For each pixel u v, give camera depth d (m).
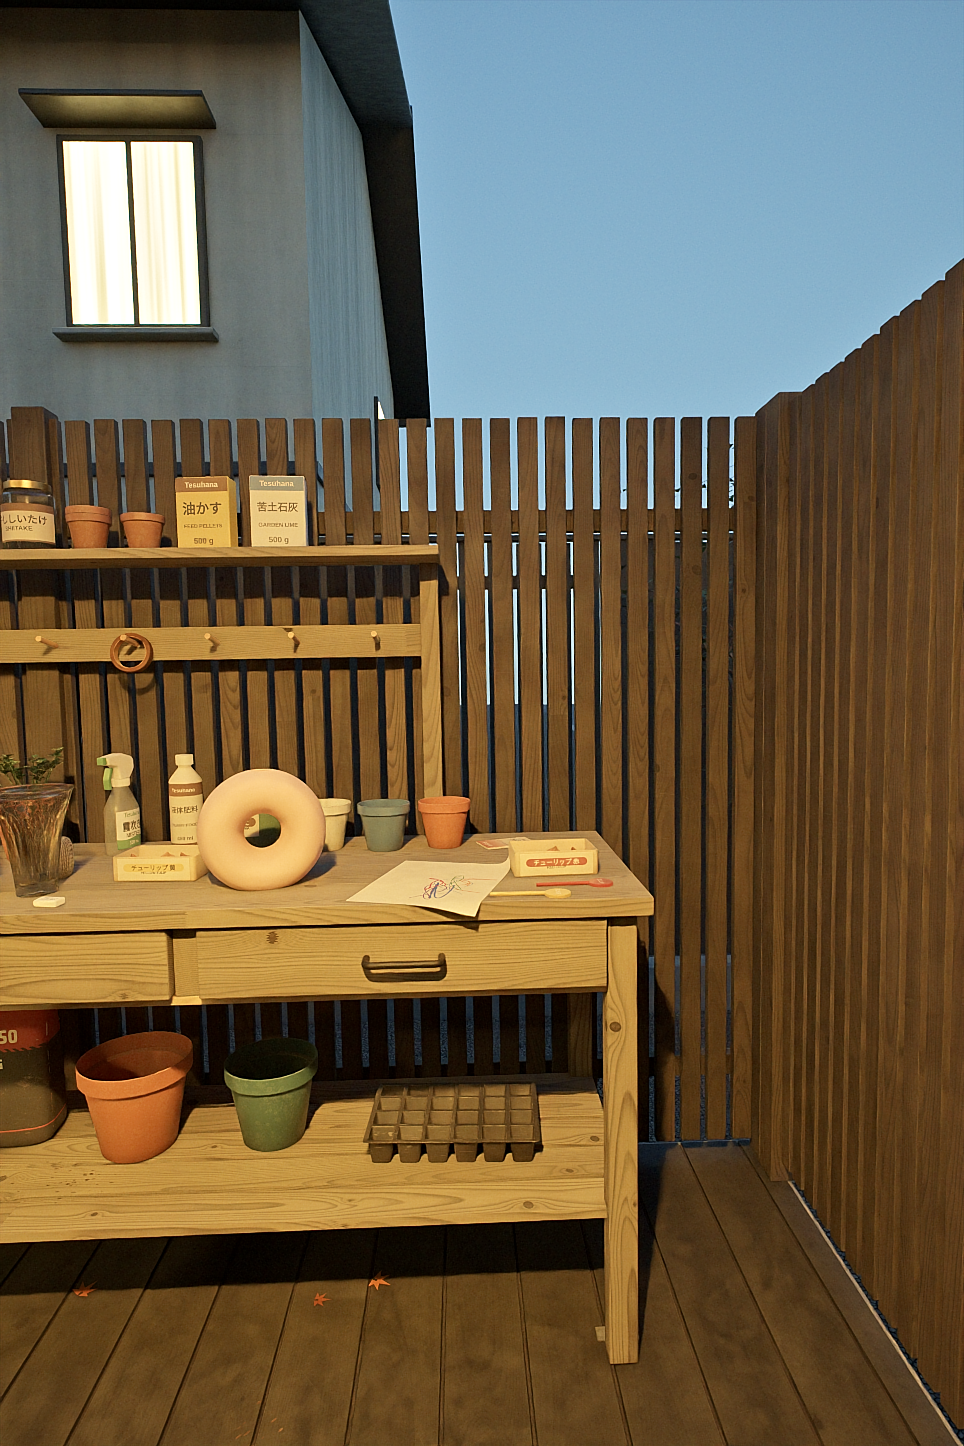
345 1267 1.625
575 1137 1.596
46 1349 1.438
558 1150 1.553
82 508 1.632
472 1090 1.709
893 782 1.348
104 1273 1.620
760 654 1.868
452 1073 1.920
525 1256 1.647
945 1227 1.225
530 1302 1.526
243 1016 1.890
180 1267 1.632
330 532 1.812
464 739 3.630
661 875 1.902
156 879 1.446
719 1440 1.247
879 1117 1.425
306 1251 1.680
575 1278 1.585
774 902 1.820
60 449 1.789
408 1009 1.904
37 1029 1.585
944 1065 1.225
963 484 1.159
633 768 1.879
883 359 1.353
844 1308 1.499
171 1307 1.529
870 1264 1.458
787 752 1.783
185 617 3.542
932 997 1.246
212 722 1.835
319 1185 1.463
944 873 1.209
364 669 1.840
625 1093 1.349
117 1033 1.881
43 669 1.790
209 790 1.846
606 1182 1.381
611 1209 1.363
